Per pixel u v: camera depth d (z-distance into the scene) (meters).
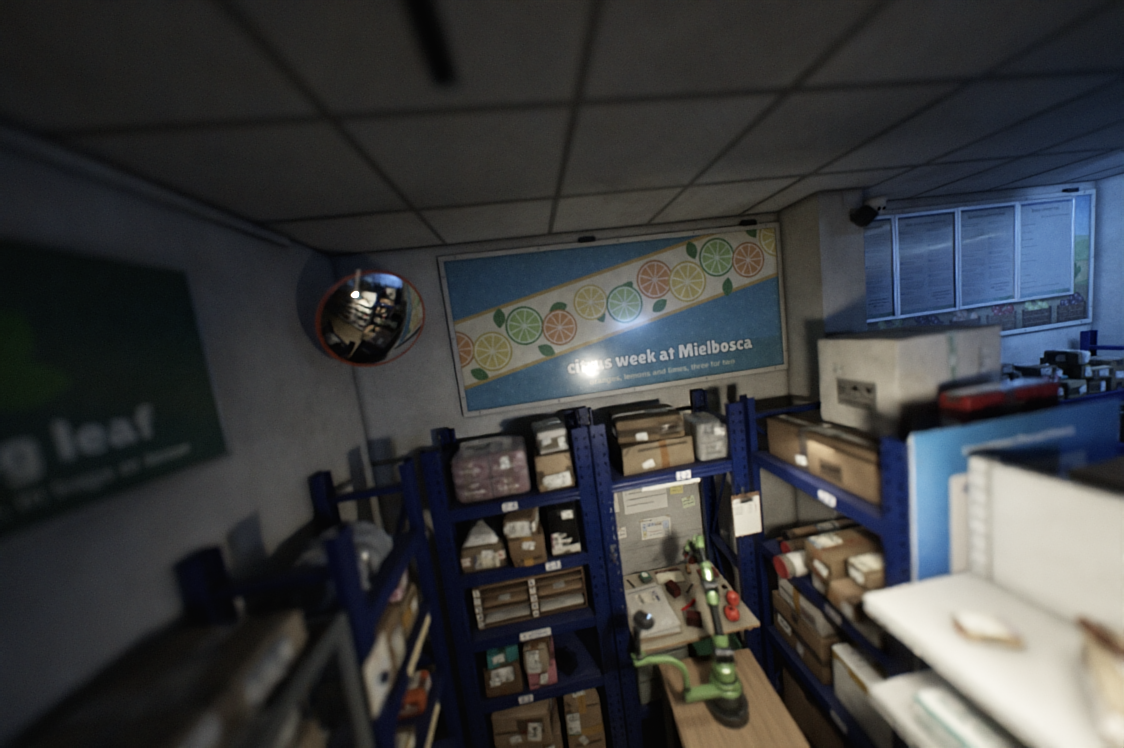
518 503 1.680
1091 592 0.829
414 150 0.999
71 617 0.716
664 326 2.159
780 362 2.275
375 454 2.032
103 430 0.805
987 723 0.874
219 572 0.993
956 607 0.947
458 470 1.660
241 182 1.050
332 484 1.527
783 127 1.140
